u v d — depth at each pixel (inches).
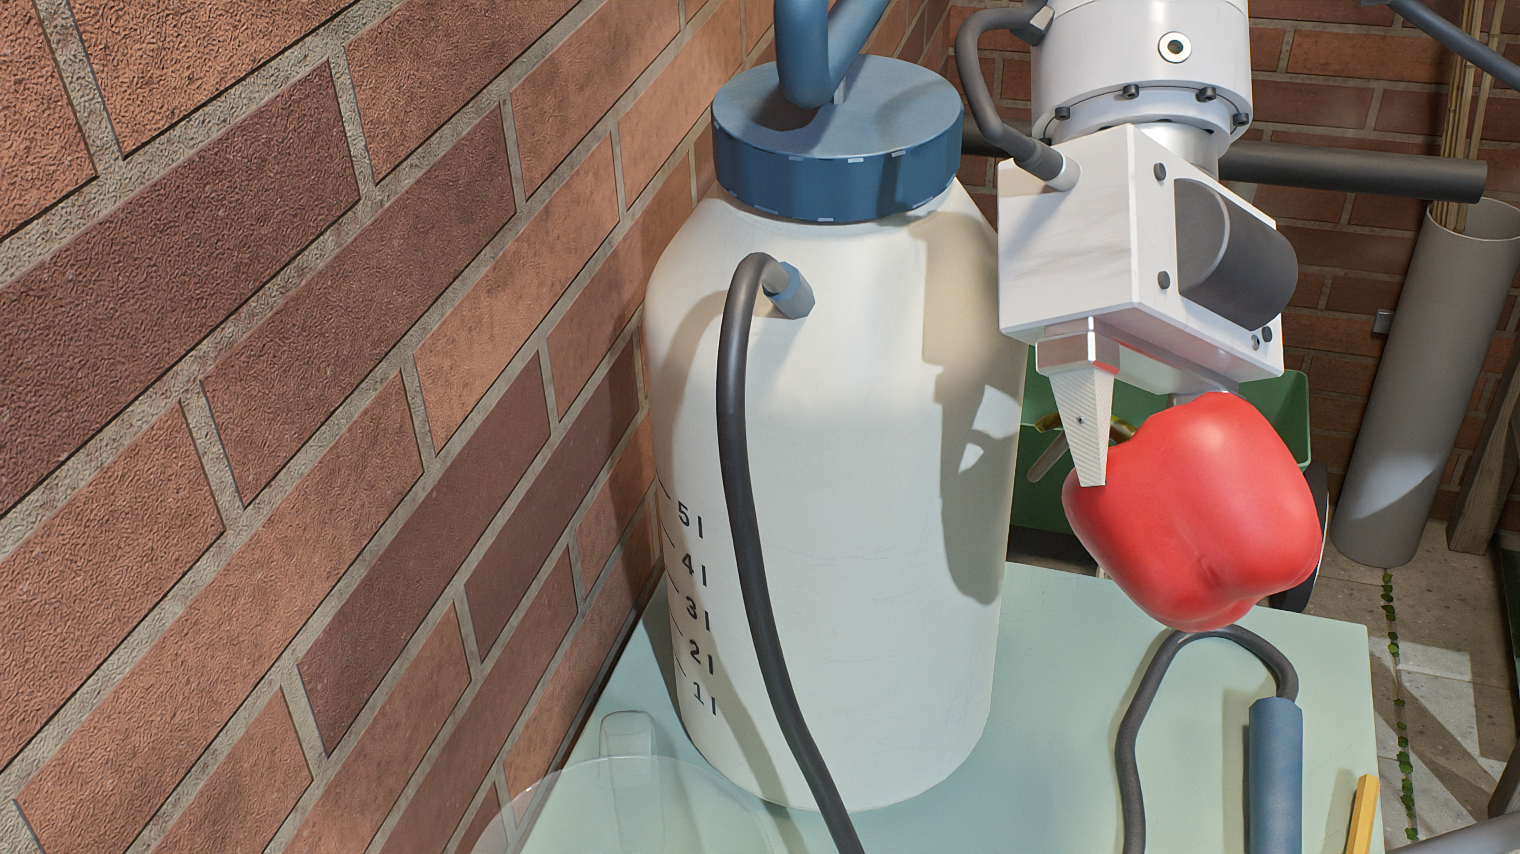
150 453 15.76
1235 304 18.67
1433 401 66.30
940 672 25.89
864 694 25.44
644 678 31.16
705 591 25.28
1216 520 17.12
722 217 22.28
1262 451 17.33
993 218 72.46
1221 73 18.87
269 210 17.19
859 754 26.46
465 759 25.36
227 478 17.20
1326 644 31.46
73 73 13.84
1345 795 28.14
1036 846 27.32
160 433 15.87
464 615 24.36
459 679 24.57
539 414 26.18
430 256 21.23
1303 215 67.55
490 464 24.43
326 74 17.92
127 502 15.52
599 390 29.03
